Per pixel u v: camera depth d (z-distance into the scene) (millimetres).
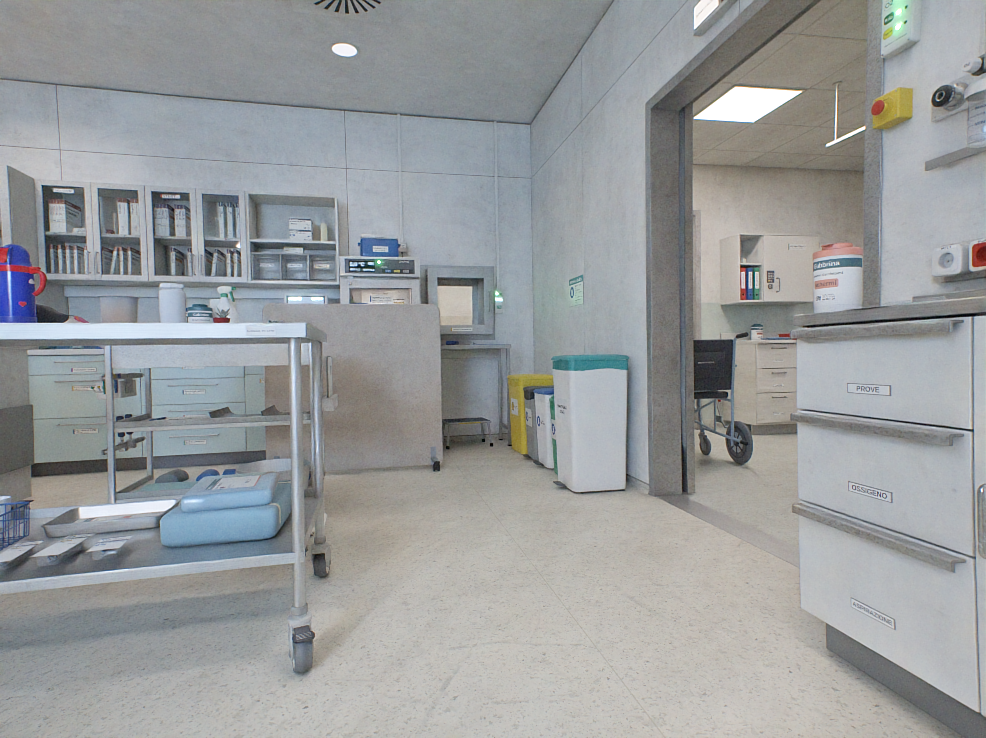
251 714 1316
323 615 1795
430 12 3674
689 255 3175
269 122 4935
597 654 1534
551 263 4883
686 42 2783
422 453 4096
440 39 3979
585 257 4110
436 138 5237
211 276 4509
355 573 2131
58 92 4611
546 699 1342
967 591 1136
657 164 3143
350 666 1499
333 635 1666
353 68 4357
